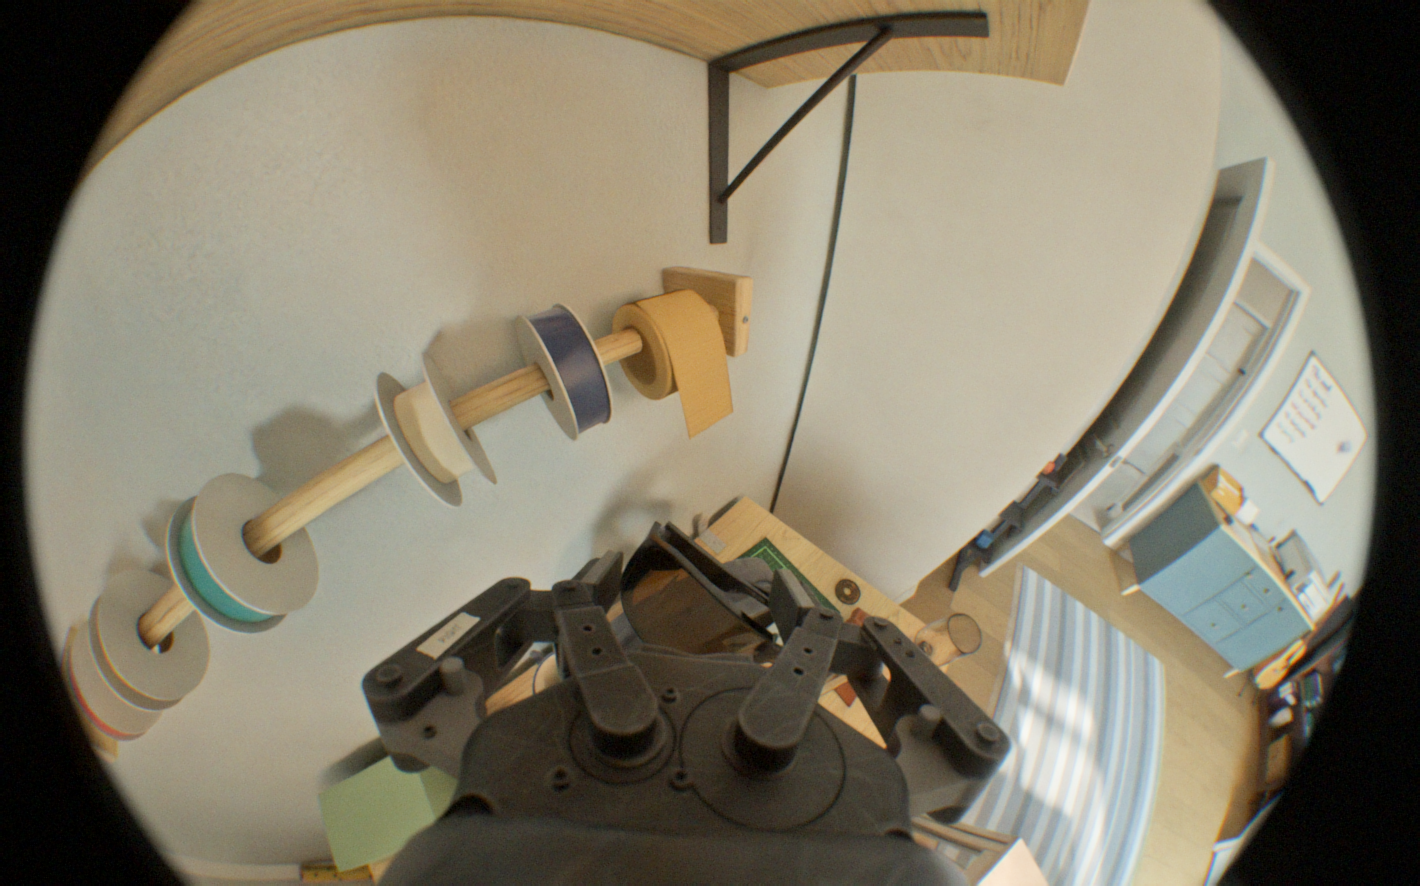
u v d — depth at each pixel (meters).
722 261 0.262
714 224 0.227
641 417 0.295
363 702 0.169
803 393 0.582
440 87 0.067
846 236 0.342
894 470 0.471
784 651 0.063
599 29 0.088
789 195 0.272
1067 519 1.348
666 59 0.121
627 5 0.071
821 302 0.448
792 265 0.342
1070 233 0.154
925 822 0.307
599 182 0.152
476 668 0.055
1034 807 0.384
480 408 0.121
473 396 0.119
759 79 0.159
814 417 0.554
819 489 0.637
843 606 0.405
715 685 0.057
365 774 0.144
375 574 0.156
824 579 0.441
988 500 0.356
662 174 0.176
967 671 0.877
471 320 0.146
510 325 0.165
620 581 0.131
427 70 0.058
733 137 0.190
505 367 0.176
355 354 0.106
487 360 0.165
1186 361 0.291
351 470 0.086
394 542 0.162
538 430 0.218
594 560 0.124
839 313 0.414
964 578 1.199
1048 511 0.858
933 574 1.243
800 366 0.508
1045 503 0.919
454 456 0.107
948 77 0.146
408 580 0.180
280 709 0.093
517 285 0.156
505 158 0.110
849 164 0.282
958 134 0.180
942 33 0.057
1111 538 1.104
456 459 0.108
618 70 0.112
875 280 0.348
